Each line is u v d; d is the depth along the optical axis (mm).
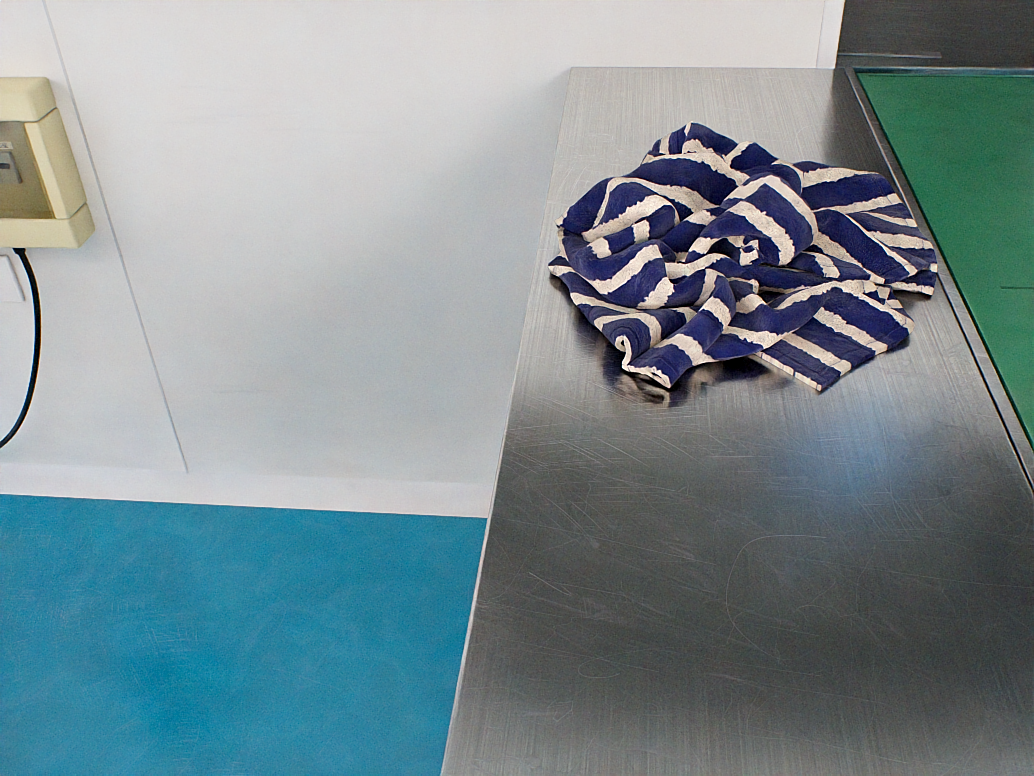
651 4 1228
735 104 1161
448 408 1643
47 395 1714
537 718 508
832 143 1065
